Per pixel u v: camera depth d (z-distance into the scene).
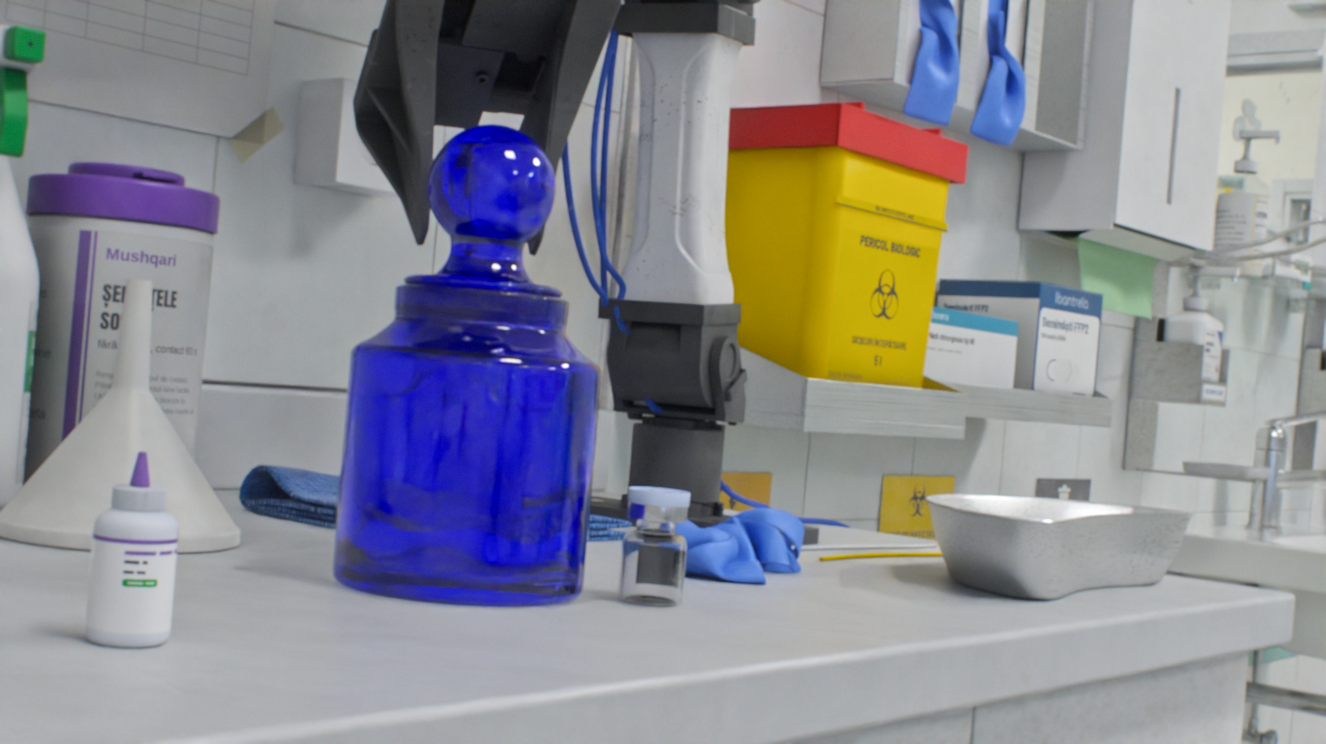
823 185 1.321
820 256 1.324
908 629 0.712
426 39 0.707
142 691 0.456
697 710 0.562
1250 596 0.972
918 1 1.594
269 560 0.759
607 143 1.060
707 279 1.055
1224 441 2.467
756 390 1.316
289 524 0.920
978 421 1.894
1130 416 2.196
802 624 0.700
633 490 0.717
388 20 0.716
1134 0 1.851
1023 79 1.699
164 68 1.057
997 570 0.852
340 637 0.571
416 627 0.606
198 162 1.084
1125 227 1.914
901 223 1.399
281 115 1.132
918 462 1.800
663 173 1.055
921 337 1.443
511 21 0.737
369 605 0.649
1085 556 0.907
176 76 1.064
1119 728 0.884
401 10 0.698
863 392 1.344
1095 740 0.862
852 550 1.052
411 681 0.504
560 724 0.510
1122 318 2.168
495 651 0.570
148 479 0.527
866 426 1.351
